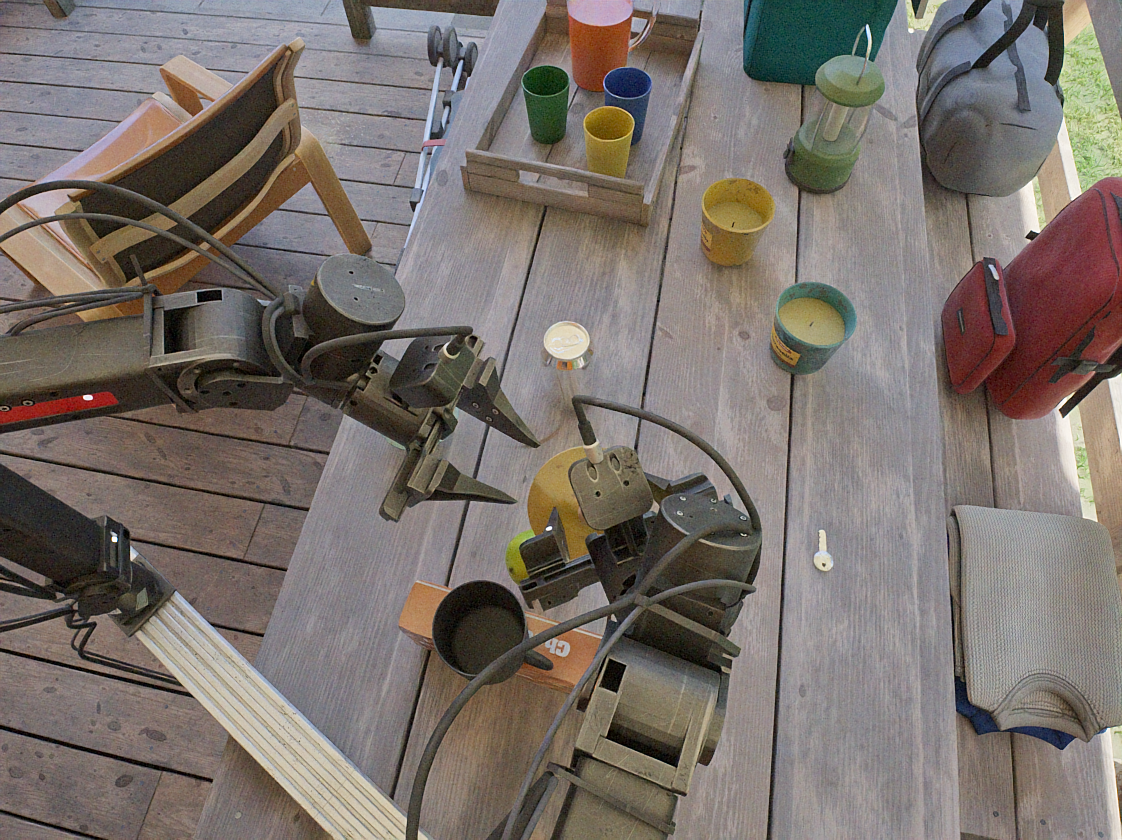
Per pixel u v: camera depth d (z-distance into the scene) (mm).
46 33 2605
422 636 711
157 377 459
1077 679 979
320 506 889
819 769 740
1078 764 1007
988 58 1342
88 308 461
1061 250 1076
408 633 725
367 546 864
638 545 493
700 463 906
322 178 1842
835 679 782
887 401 942
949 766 738
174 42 2550
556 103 1087
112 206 1293
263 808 733
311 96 2387
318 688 788
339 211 1928
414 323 1016
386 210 2135
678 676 370
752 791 732
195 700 1498
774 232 1080
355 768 733
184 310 478
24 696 1505
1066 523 1065
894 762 741
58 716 1485
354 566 853
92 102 2408
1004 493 1205
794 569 840
